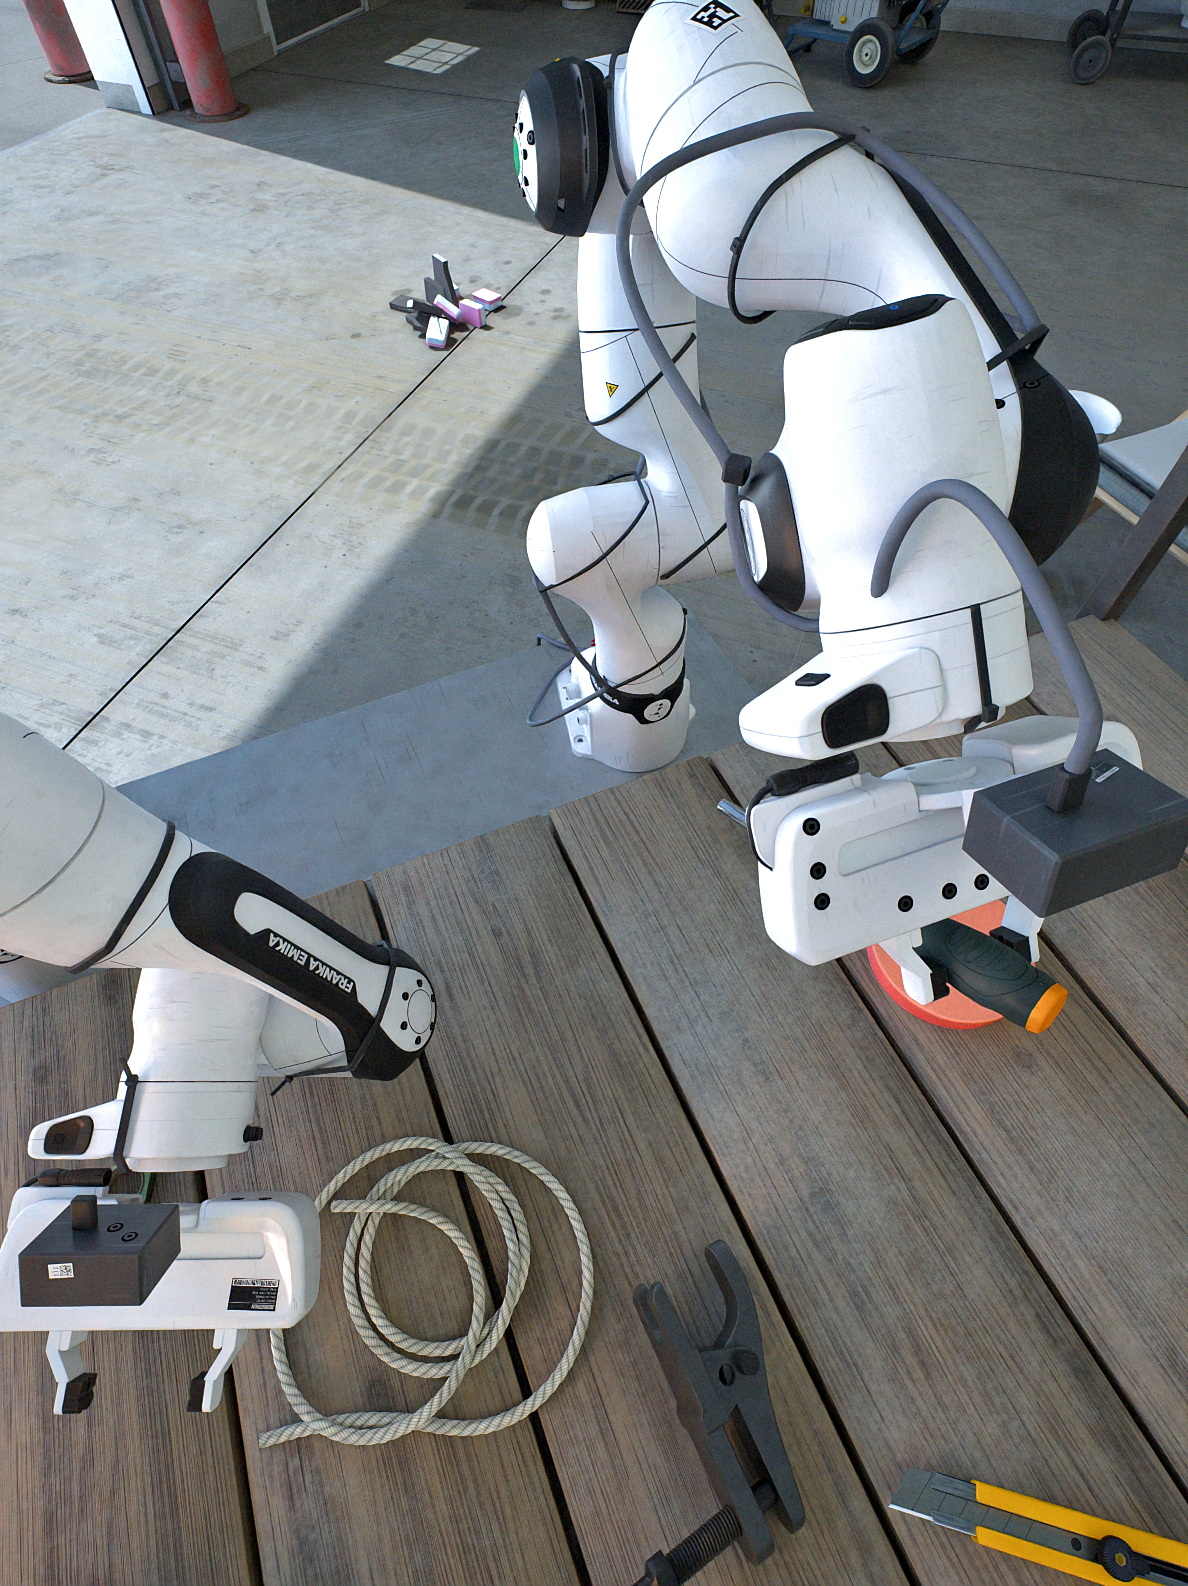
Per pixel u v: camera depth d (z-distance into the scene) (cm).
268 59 432.9
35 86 409.6
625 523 79.6
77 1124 52.2
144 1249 44.0
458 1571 52.4
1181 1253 62.6
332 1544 53.2
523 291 276.8
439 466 217.9
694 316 72.8
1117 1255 62.6
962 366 31.6
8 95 401.5
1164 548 94.4
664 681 97.5
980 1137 67.5
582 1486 54.7
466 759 110.1
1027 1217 64.1
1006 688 34.1
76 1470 55.2
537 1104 69.1
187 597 188.2
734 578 191.4
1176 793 30.4
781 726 34.6
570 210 59.3
